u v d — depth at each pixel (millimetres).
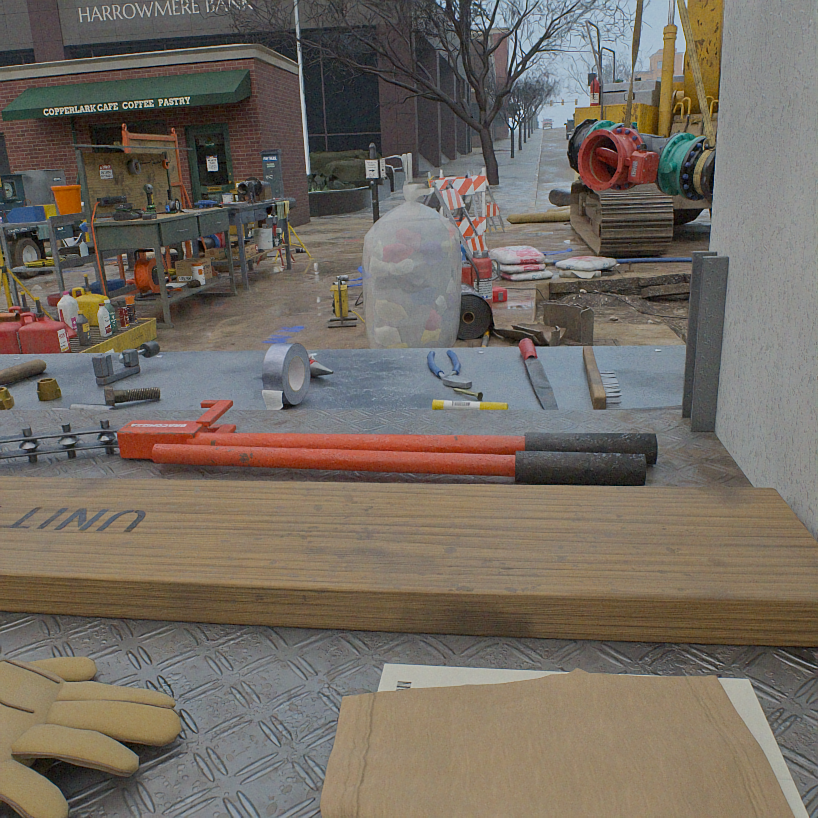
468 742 417
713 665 481
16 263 9616
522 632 518
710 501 626
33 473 861
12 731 408
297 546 587
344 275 8057
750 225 745
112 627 556
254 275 8914
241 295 7500
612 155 7039
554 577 525
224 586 541
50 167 14807
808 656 484
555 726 418
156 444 843
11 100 14485
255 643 530
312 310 6501
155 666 509
